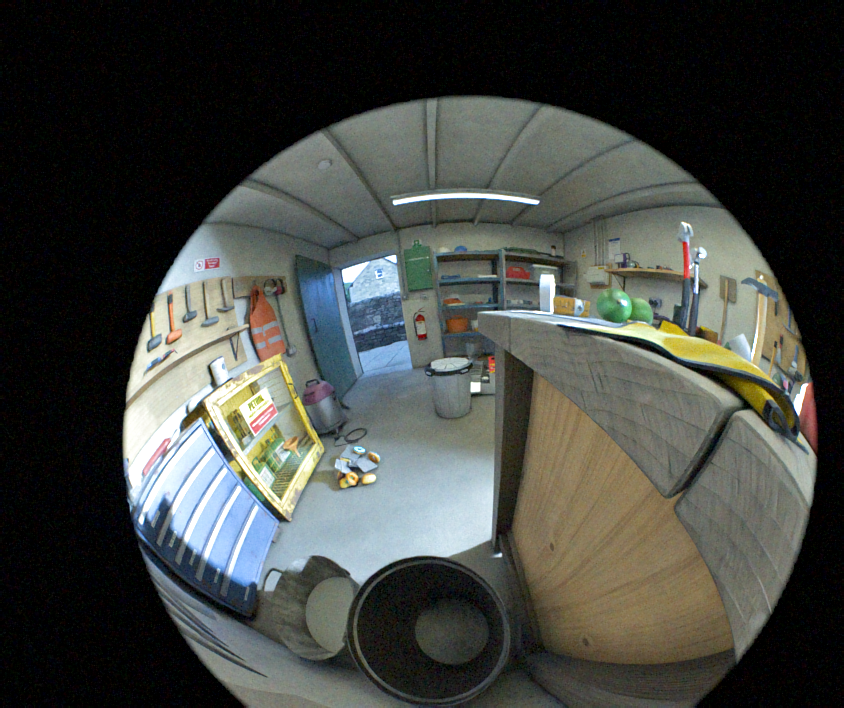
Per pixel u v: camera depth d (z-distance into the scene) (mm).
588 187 627
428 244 1995
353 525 949
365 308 6026
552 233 1948
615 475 174
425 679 274
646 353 56
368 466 1263
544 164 470
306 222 780
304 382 1759
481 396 2095
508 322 199
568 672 147
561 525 304
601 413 88
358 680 271
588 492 225
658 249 761
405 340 6508
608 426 84
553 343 121
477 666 338
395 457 1394
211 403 413
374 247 1861
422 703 155
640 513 137
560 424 282
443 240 1984
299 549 788
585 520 232
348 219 1114
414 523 968
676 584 79
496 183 819
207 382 517
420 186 858
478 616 597
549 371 135
